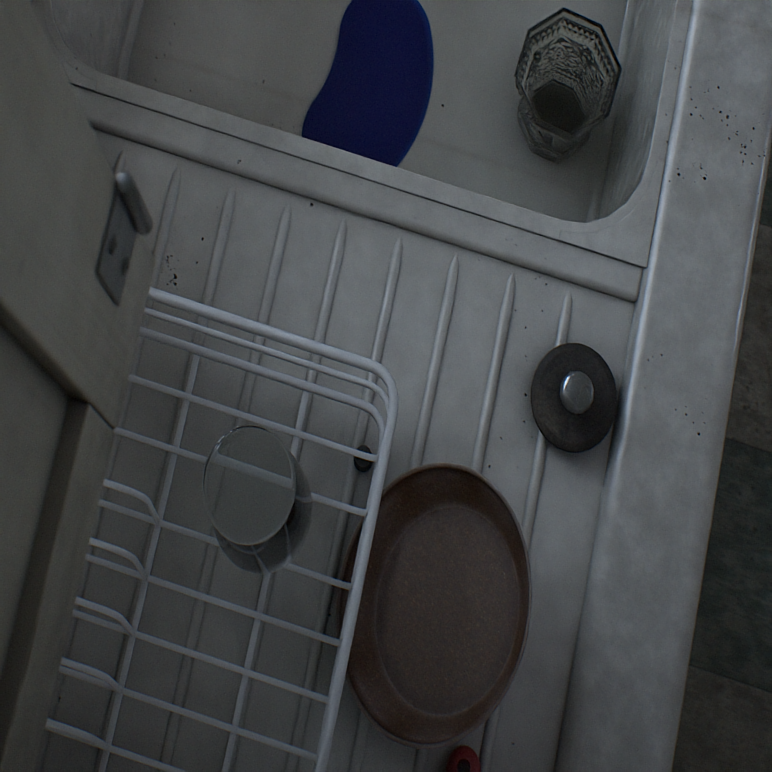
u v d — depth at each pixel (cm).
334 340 112.7
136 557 101.3
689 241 112.8
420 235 114.2
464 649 104.2
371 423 111.5
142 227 56.2
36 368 50.4
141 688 107.9
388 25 138.8
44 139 43.3
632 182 119.1
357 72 137.9
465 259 113.8
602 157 136.4
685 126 114.6
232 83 138.0
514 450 111.1
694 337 111.4
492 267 113.7
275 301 113.3
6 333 46.2
